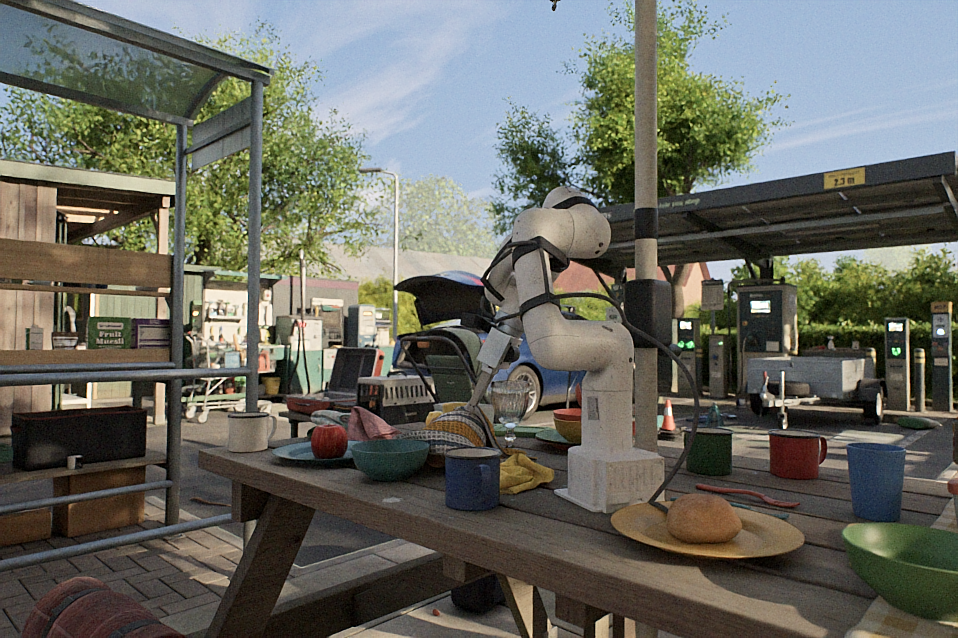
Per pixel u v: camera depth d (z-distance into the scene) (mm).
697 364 10998
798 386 6945
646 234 1079
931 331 9988
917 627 550
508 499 986
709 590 633
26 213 6223
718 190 8308
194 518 3449
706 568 693
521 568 759
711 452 1166
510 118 23116
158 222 7175
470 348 3623
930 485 1099
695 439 1182
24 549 2950
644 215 1081
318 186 18551
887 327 9180
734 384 12071
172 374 2356
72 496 2801
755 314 10419
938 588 539
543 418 7871
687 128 21396
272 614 1342
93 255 3045
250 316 2588
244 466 1252
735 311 21511
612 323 988
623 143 20512
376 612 1424
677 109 21858
